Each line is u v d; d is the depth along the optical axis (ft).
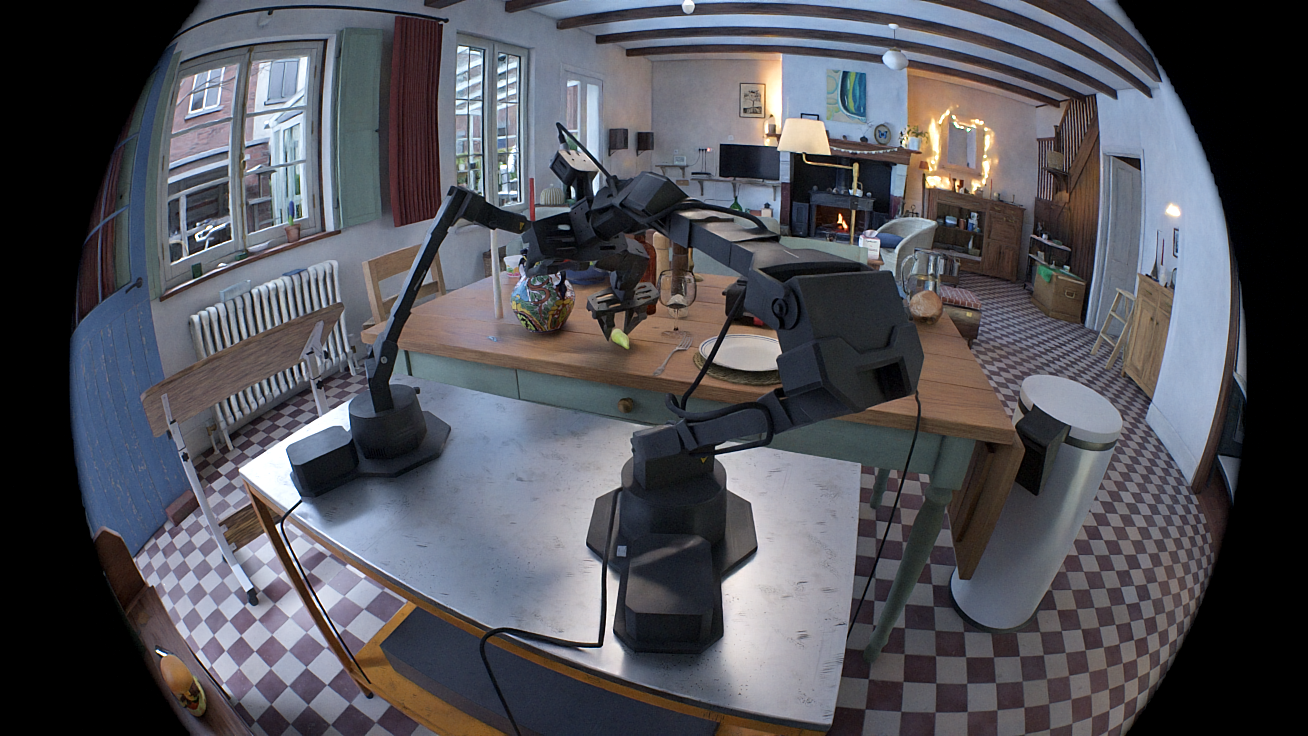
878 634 3.527
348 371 9.341
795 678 1.357
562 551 1.919
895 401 2.799
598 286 5.101
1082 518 3.081
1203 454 4.296
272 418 7.360
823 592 1.699
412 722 2.994
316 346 4.661
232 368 3.645
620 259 2.890
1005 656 3.363
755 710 1.257
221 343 5.979
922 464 2.897
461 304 4.580
